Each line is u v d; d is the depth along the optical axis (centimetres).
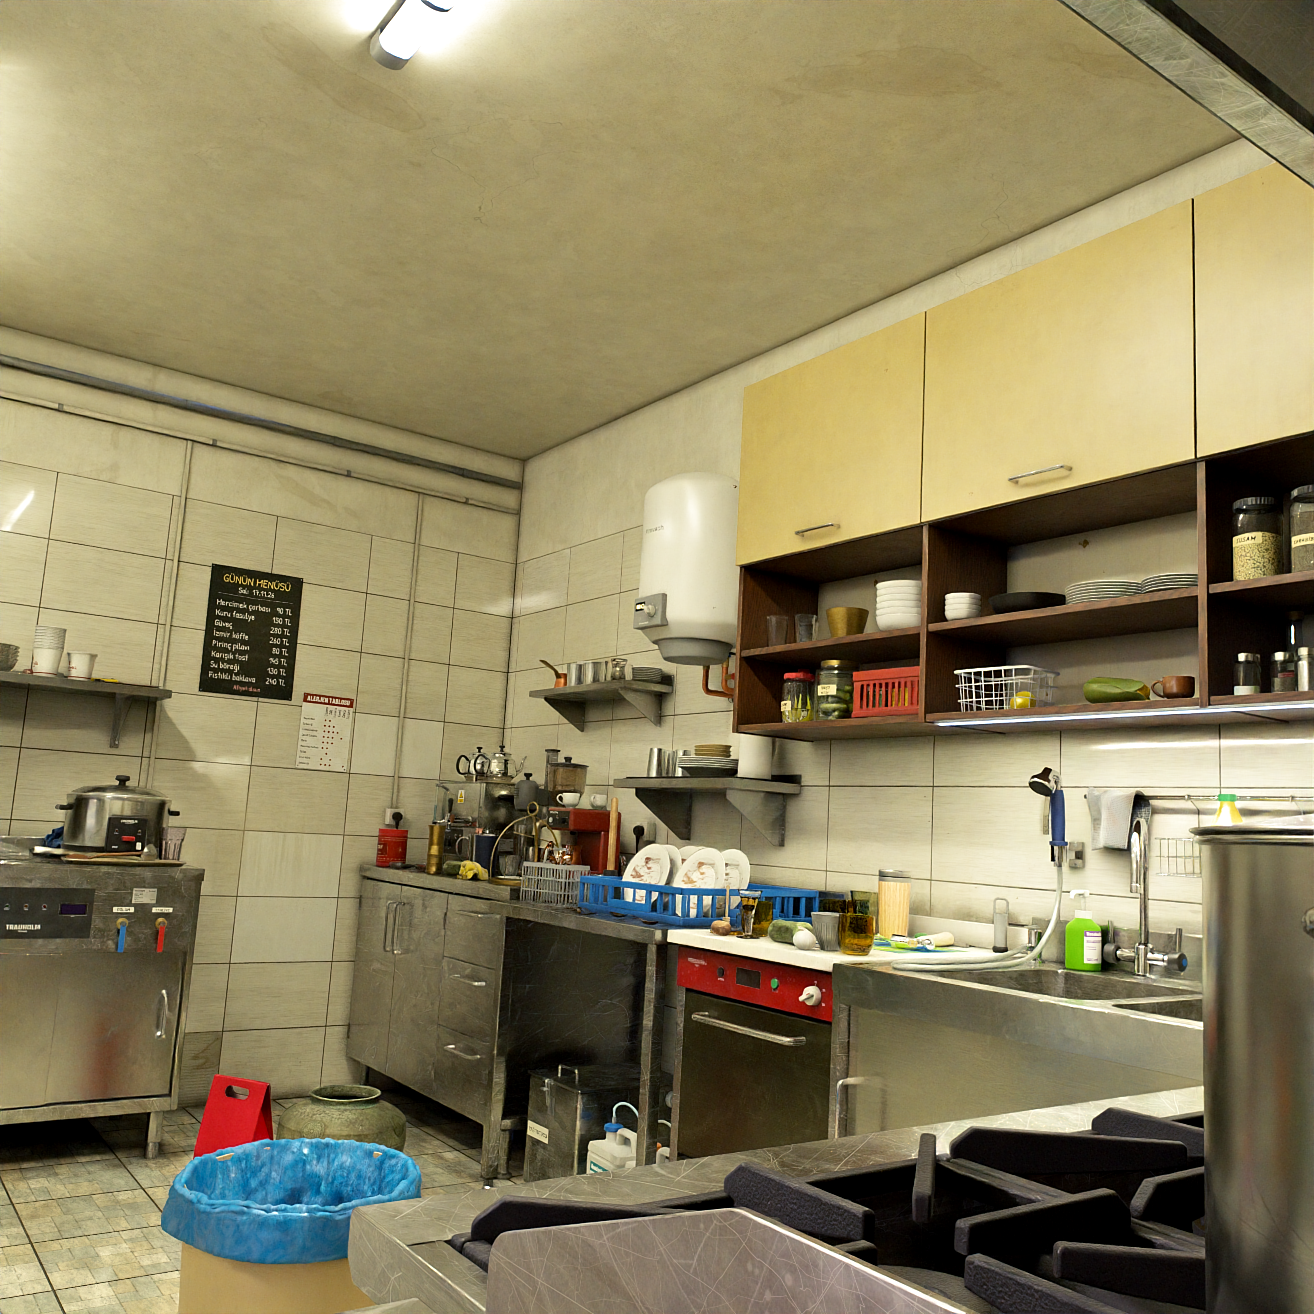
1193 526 264.6
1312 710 223.1
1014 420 269.0
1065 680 286.7
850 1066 239.5
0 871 343.8
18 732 408.8
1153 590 241.7
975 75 251.8
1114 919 268.3
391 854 462.8
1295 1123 34.8
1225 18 115.6
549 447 516.6
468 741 509.6
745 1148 265.2
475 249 341.2
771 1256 36.2
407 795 491.0
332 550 481.0
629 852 428.9
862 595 347.6
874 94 260.1
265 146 294.3
